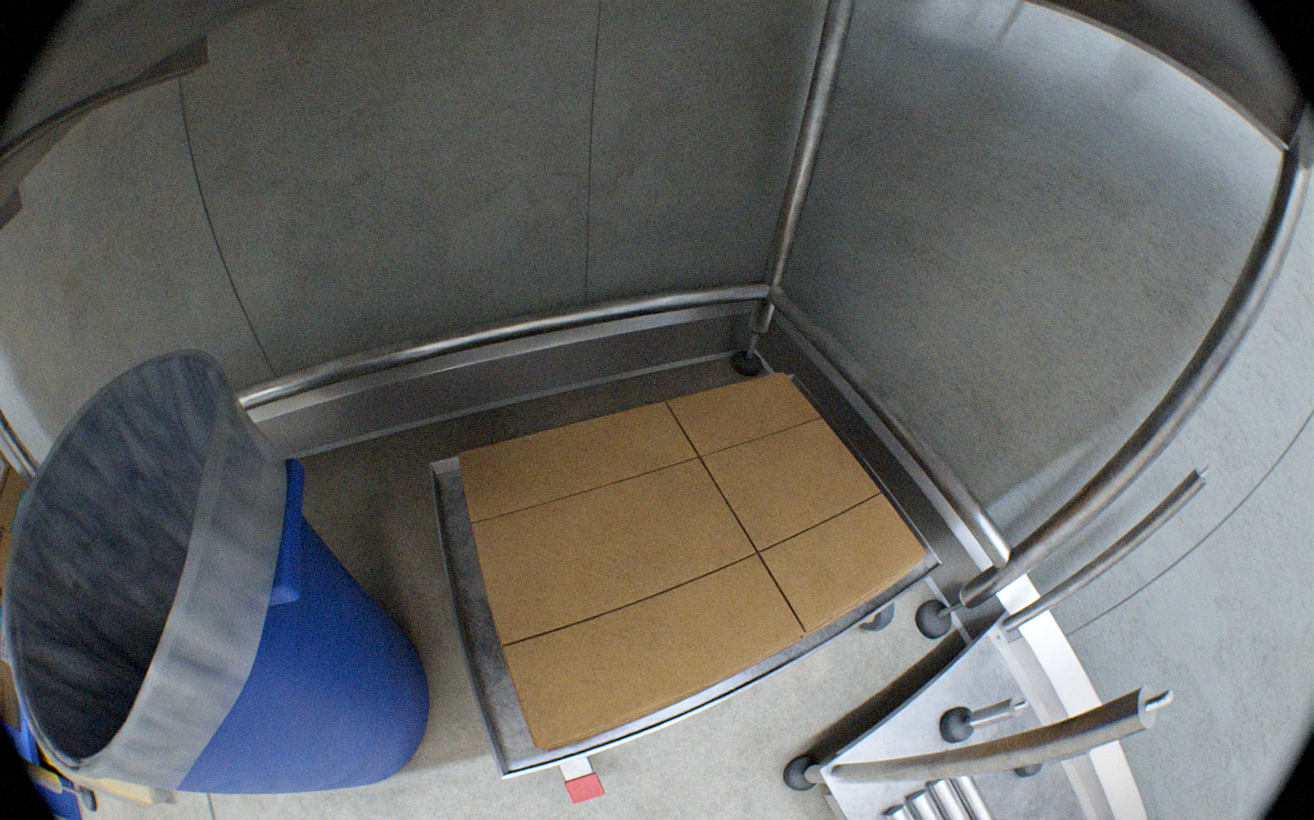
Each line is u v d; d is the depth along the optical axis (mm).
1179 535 272
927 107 492
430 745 431
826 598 459
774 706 527
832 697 537
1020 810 291
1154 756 218
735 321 966
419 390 744
